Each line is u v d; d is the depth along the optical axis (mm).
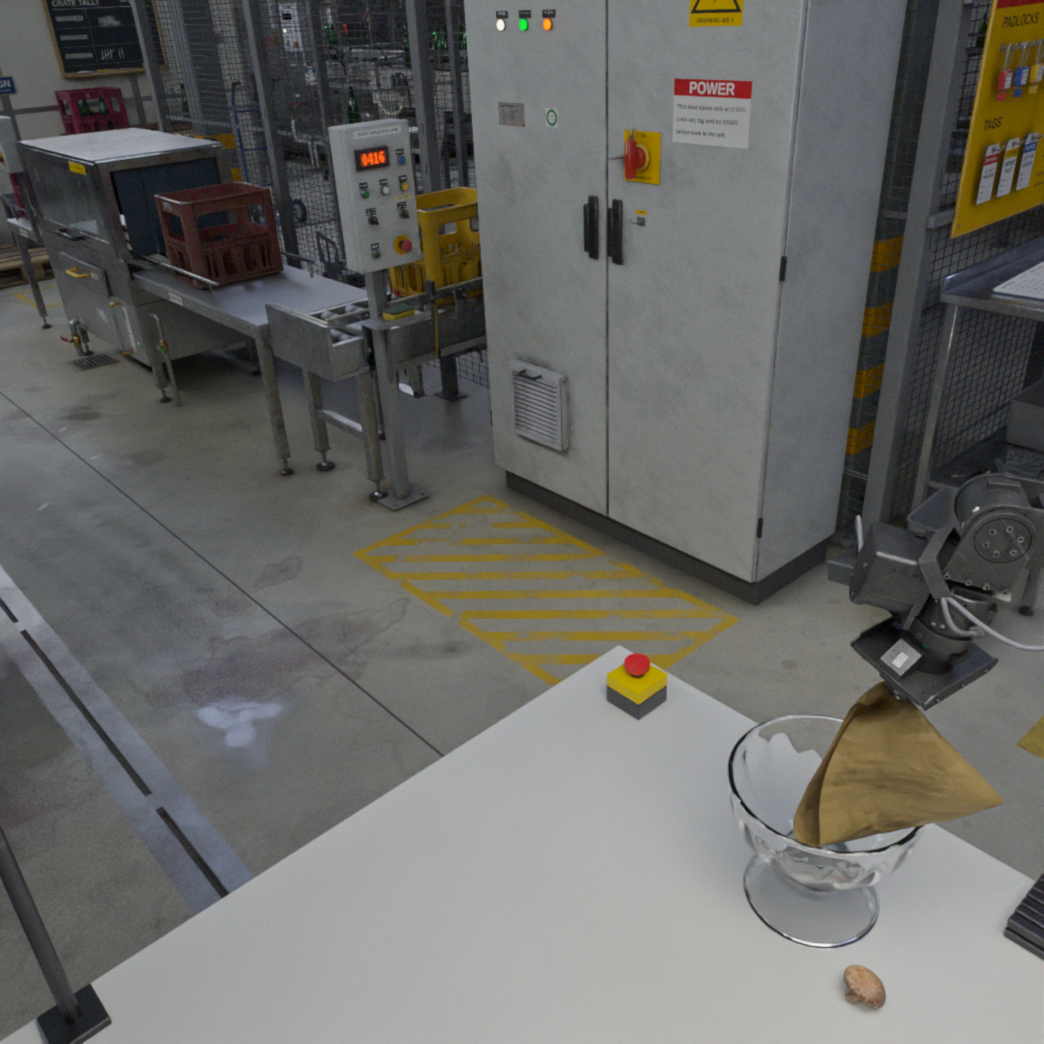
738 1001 1057
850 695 2560
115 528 3577
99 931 2020
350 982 1099
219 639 2921
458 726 2524
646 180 2605
